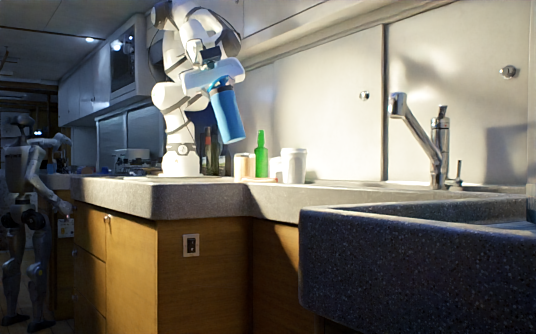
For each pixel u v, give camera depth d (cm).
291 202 119.8
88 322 196.0
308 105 193.6
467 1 135.4
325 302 44.2
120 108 417.7
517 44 123.6
